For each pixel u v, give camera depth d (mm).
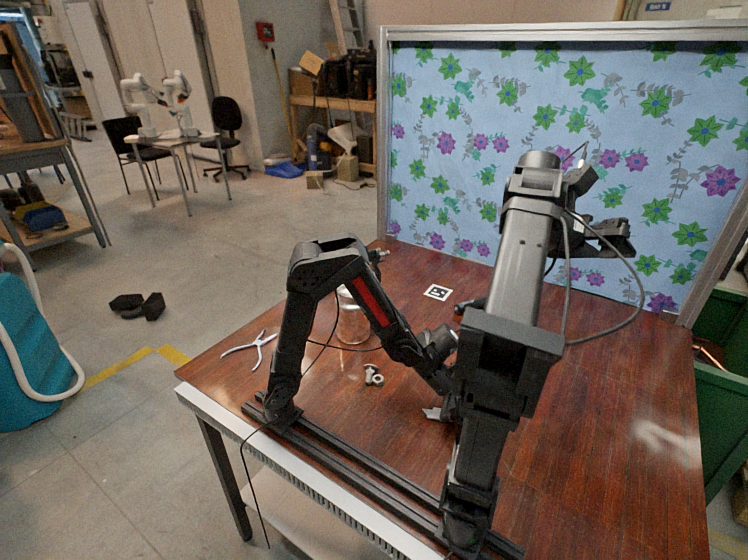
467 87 1208
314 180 4699
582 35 960
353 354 1013
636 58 958
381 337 722
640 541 638
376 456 763
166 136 3696
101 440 1725
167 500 1502
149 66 5767
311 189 4734
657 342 1068
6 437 1736
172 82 3476
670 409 871
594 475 735
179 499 1506
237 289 2791
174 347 2253
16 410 1718
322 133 4967
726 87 900
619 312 1187
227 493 1218
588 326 1126
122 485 1552
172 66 5251
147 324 2435
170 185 4804
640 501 694
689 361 1005
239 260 3164
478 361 373
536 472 738
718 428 1316
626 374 962
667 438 807
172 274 2962
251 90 4817
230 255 3237
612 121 1039
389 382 931
